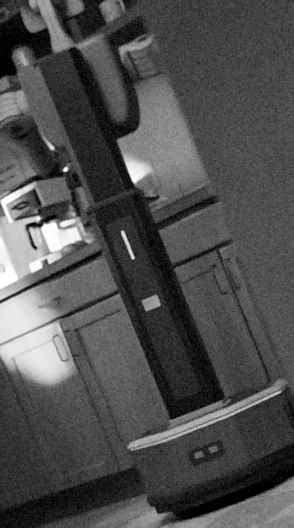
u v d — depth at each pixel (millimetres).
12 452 4518
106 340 4125
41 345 4287
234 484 3205
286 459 3276
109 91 3314
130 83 3399
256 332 3777
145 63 3373
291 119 966
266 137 983
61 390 4300
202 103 1007
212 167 1018
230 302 3800
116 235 3229
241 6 963
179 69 1010
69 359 4229
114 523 3823
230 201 1018
